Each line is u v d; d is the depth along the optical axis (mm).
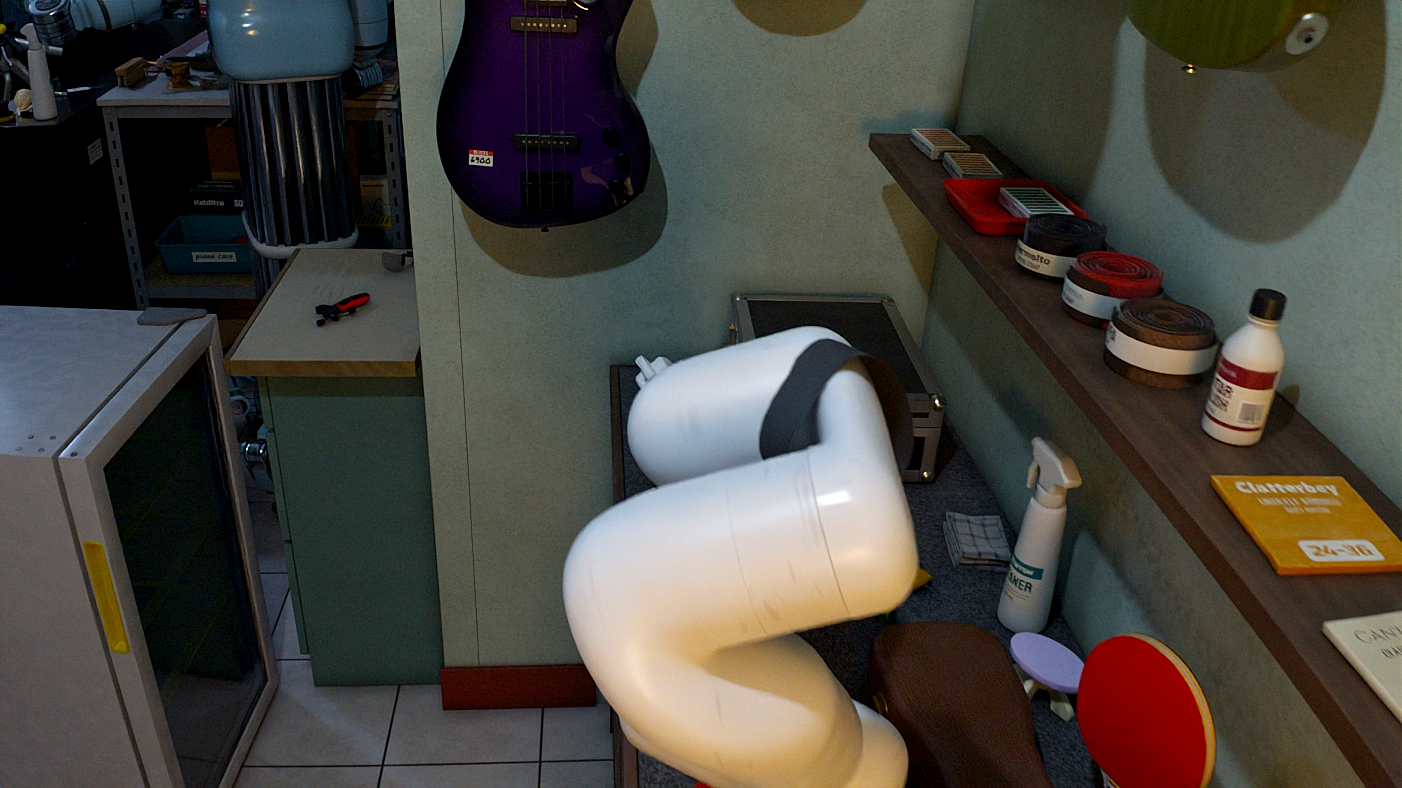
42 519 1516
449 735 2195
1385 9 781
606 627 517
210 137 3416
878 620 1338
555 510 2061
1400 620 647
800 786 604
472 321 1870
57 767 1749
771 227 1835
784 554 503
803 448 602
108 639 1612
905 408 614
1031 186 1371
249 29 2316
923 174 1460
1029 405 1479
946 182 1354
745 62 1707
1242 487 782
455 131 1586
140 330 1825
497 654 2209
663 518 524
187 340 1800
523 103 1576
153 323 1840
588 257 1834
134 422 1613
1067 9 1361
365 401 2000
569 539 2094
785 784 586
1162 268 1135
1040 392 1443
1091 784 1119
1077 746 1166
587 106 1585
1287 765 904
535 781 2102
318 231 2612
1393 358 788
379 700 2272
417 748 2161
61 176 2706
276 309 2059
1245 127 983
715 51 1696
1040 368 1444
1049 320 1048
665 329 1906
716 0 1661
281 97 2447
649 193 1791
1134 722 955
